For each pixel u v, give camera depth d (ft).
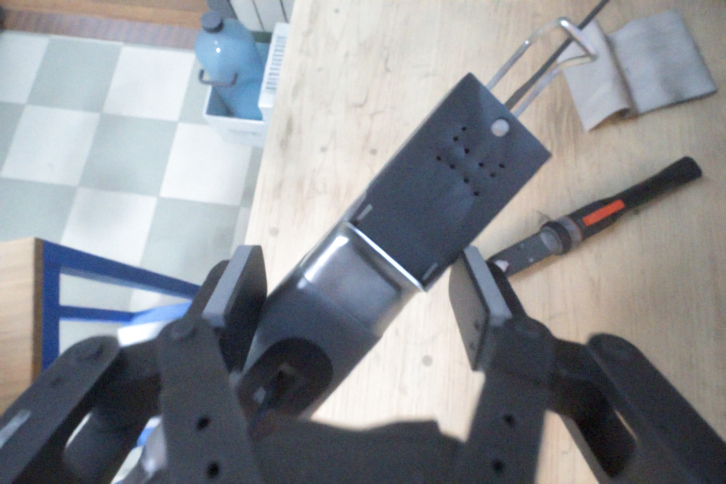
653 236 1.422
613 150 1.500
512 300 0.360
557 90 1.561
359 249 0.408
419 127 0.401
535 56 1.597
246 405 0.386
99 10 5.225
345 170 1.492
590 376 0.285
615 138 1.511
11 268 1.624
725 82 1.562
